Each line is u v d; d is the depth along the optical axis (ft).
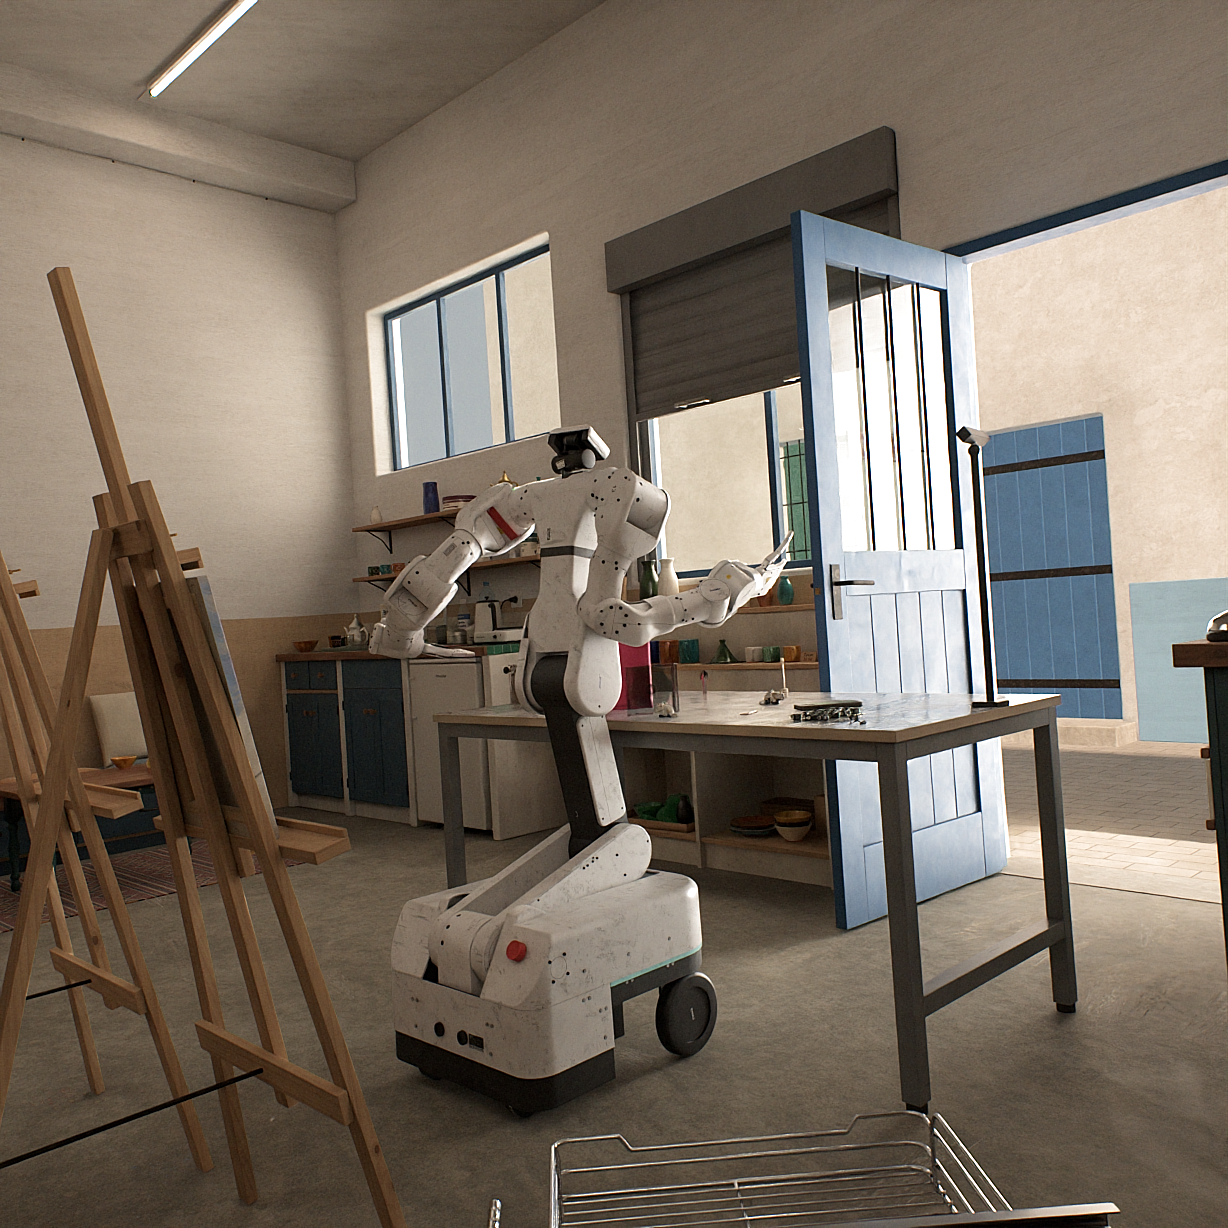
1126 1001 8.804
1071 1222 2.901
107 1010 10.149
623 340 17.115
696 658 15.211
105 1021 9.858
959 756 12.489
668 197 16.203
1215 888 11.791
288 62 18.200
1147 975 9.354
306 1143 7.241
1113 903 11.484
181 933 12.612
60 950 7.947
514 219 18.717
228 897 5.618
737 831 14.000
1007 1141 6.697
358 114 20.131
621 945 7.656
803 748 7.576
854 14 13.875
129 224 19.871
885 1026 8.557
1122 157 11.655
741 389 15.462
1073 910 11.314
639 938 7.786
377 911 12.976
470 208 19.564
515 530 9.036
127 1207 6.608
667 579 16.052
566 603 8.406
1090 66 11.859
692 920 8.204
